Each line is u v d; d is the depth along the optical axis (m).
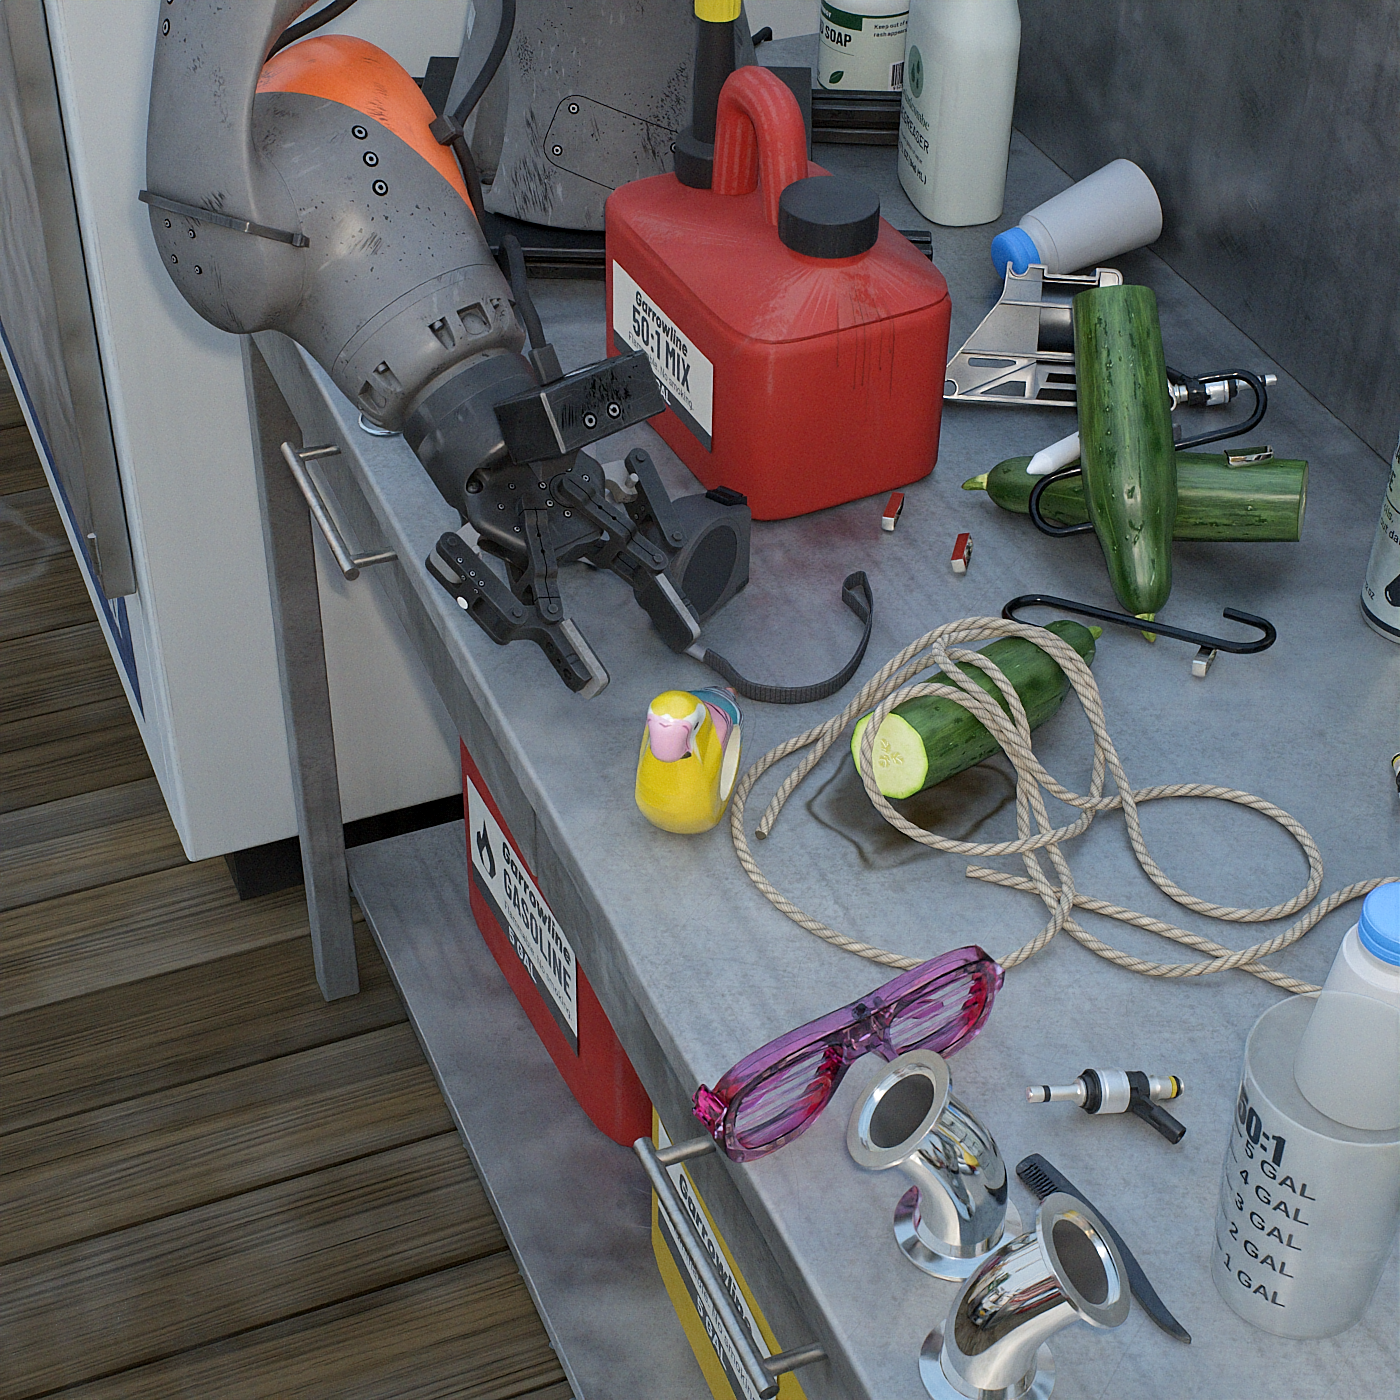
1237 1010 1.137
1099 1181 1.057
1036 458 1.373
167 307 1.954
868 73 1.811
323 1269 2.088
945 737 1.193
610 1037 1.911
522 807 1.385
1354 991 1.047
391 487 1.451
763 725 1.289
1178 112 1.611
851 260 1.363
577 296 1.625
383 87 1.241
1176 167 1.630
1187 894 1.187
